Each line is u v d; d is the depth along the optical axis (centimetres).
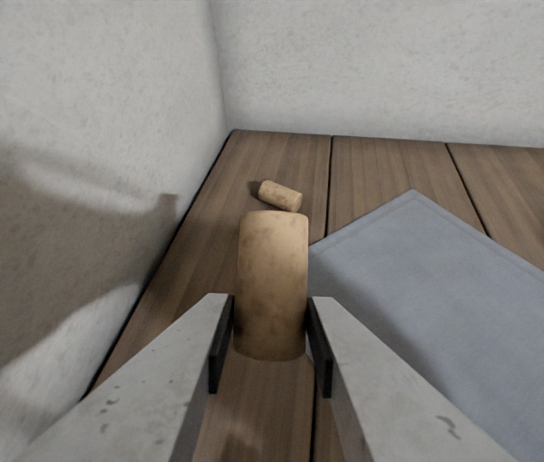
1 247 13.6
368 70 34.5
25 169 14.3
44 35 14.5
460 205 29.8
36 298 15.7
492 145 37.4
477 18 29.0
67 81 16.1
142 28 21.9
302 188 33.1
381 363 6.0
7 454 15.0
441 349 19.7
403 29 30.9
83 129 17.5
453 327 20.7
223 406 18.1
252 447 16.6
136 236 24.1
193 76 31.1
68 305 17.9
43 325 16.3
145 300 23.8
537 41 29.3
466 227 27.4
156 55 24.1
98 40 17.9
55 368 17.4
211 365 6.4
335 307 8.7
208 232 28.9
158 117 25.3
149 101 23.8
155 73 24.2
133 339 21.5
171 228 29.9
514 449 15.8
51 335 16.9
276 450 16.5
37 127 14.7
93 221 19.2
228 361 20.0
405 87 35.0
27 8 13.6
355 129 40.2
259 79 38.0
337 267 24.9
